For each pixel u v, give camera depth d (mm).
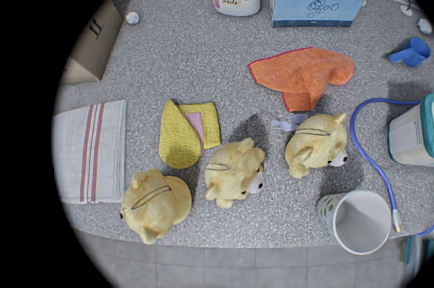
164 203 216
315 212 316
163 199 218
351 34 404
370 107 362
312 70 327
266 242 304
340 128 225
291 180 328
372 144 344
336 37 401
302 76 345
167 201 221
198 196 320
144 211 200
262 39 396
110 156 327
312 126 231
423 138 243
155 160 334
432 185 326
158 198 213
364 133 348
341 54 372
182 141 328
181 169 331
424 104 239
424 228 307
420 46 369
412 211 315
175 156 328
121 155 332
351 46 396
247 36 398
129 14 391
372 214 243
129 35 401
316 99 341
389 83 376
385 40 403
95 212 309
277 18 378
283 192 323
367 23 414
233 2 370
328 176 330
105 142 333
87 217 306
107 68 380
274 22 389
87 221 304
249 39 396
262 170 324
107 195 310
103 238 1106
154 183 222
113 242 1103
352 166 334
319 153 222
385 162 336
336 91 369
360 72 380
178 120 332
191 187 324
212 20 409
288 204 319
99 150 330
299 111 358
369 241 221
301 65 363
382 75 380
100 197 308
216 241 303
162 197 218
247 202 319
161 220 210
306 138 226
